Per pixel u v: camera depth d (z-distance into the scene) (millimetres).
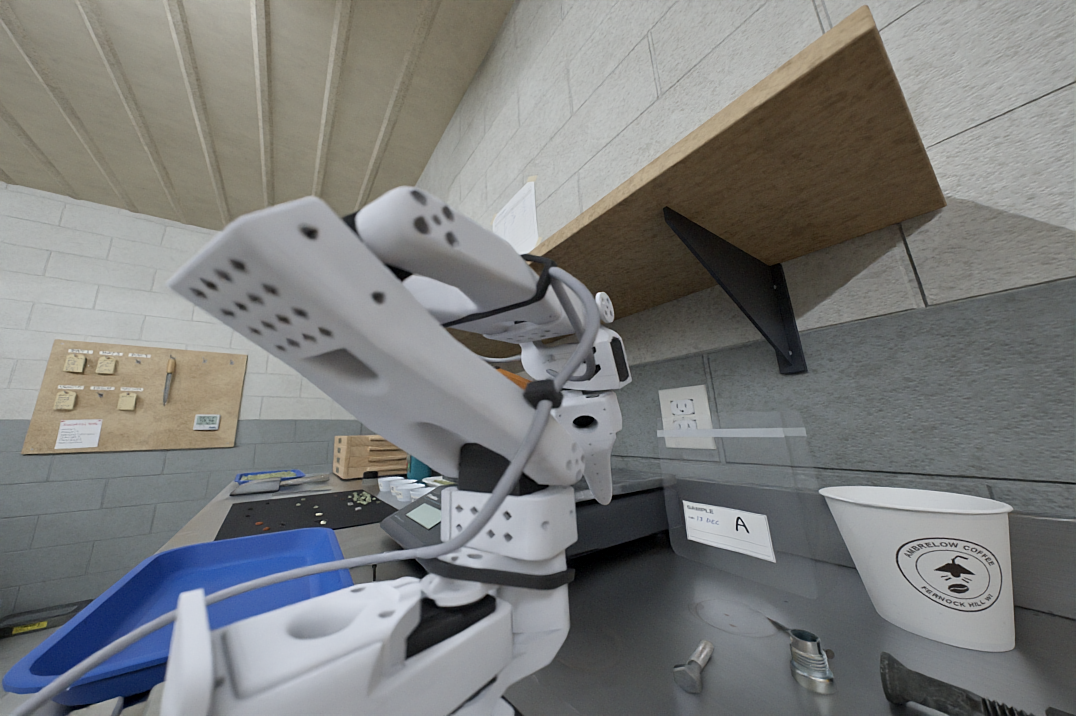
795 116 218
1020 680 183
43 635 1458
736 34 494
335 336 84
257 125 1534
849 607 259
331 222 75
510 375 251
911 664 197
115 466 1835
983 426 287
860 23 173
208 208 2084
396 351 85
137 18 1134
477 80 1308
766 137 233
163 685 151
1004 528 212
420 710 85
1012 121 290
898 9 356
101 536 1758
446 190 1480
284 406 2310
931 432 310
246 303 82
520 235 929
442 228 90
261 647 79
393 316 85
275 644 80
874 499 291
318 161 1738
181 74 1312
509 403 105
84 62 1263
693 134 244
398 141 1635
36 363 1761
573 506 145
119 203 2022
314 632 95
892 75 194
